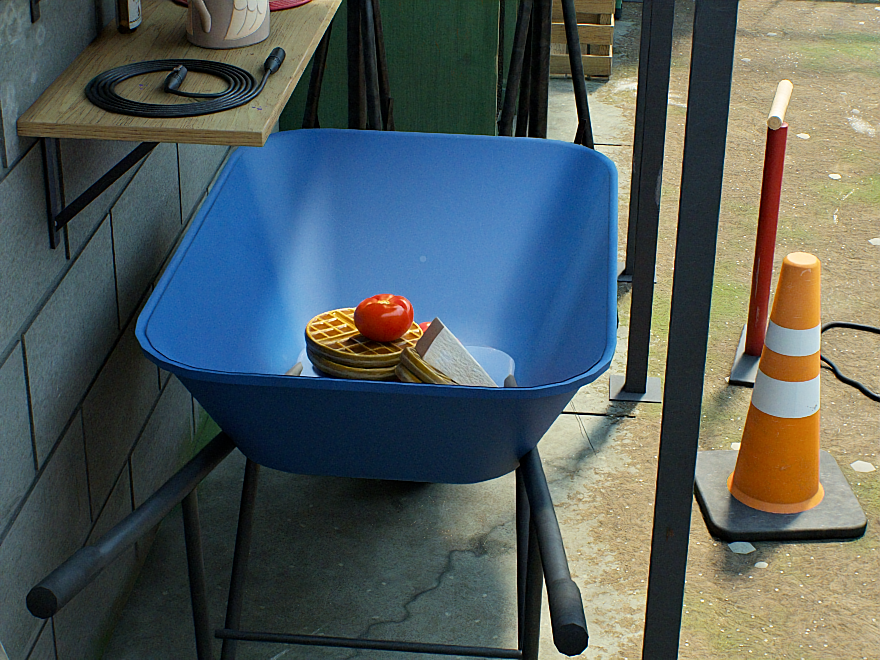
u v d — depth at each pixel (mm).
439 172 2847
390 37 3655
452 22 3627
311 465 2302
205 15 2281
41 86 2132
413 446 2234
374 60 3308
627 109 4839
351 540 2868
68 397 2324
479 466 2267
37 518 2216
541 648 2610
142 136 2037
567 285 2633
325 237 2810
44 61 2138
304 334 2529
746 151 4554
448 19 3625
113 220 2501
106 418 2522
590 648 2612
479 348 2707
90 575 1854
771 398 2867
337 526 2906
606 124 4728
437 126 3734
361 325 2475
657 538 1947
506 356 2683
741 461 2953
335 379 2107
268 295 2684
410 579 2769
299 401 2165
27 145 2092
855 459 3127
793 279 2786
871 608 2713
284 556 2823
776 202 3317
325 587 2746
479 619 2675
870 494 3019
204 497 2982
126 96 2128
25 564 2176
